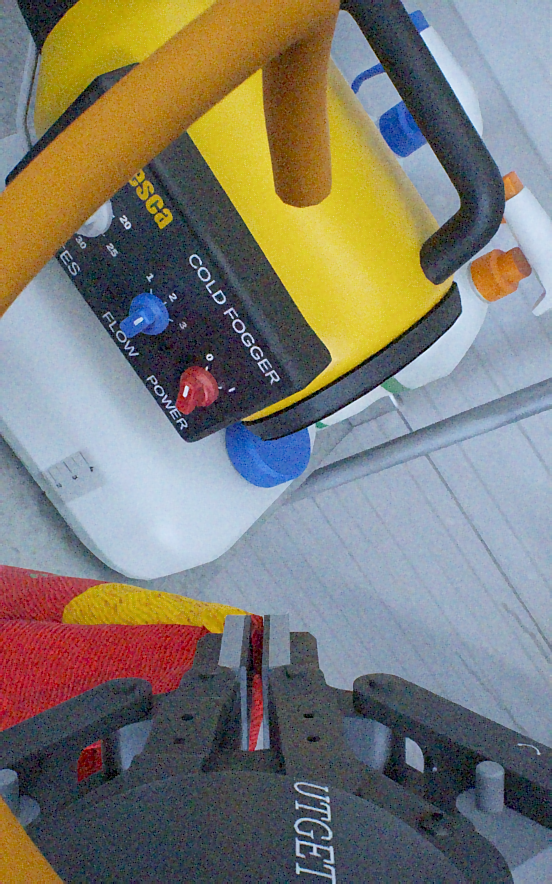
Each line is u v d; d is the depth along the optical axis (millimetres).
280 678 204
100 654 276
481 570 919
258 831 104
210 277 431
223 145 435
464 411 771
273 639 228
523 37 641
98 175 68
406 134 632
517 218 625
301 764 152
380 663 1078
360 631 1067
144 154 69
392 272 458
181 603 274
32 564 613
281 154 87
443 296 491
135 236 443
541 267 634
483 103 679
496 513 871
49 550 624
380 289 455
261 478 593
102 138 67
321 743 164
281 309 442
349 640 1086
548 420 789
